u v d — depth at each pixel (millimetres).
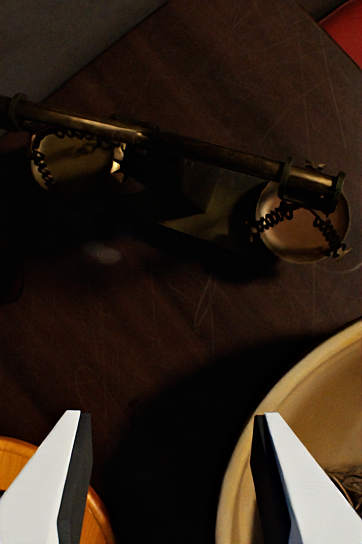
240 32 498
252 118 495
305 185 299
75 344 514
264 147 493
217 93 500
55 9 426
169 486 499
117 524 505
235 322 493
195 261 500
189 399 498
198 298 498
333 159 483
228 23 500
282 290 488
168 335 502
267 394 362
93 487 509
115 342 509
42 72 492
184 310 500
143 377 504
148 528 501
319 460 457
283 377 361
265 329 489
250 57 496
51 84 519
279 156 490
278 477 101
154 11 512
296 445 108
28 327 521
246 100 496
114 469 507
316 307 483
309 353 359
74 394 513
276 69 492
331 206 302
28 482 95
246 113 495
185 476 497
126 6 485
